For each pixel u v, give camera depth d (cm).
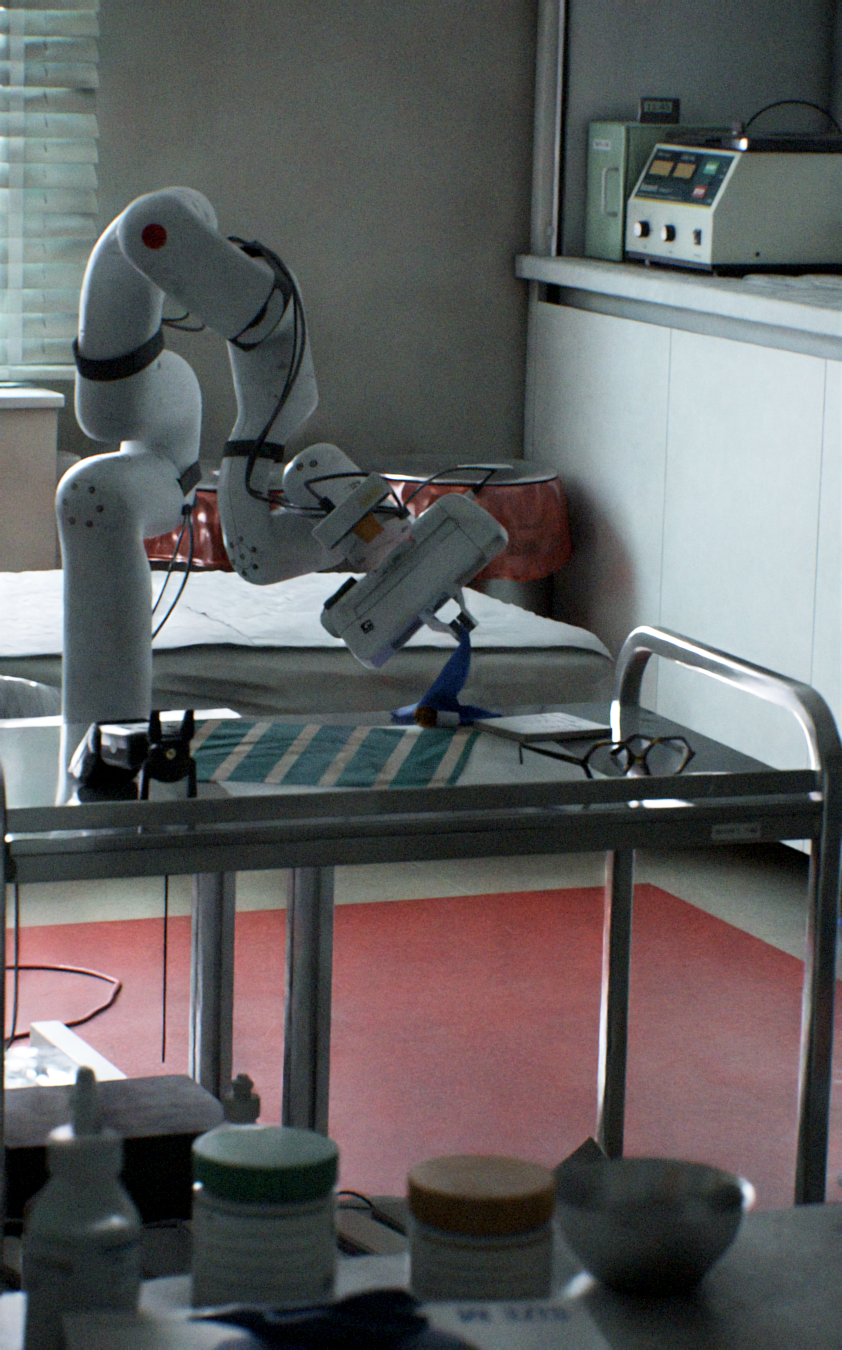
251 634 453.9
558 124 686.6
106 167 659.8
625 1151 491.9
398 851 339.4
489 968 582.4
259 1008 555.8
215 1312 166.7
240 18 664.7
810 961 357.0
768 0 699.7
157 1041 536.9
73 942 591.0
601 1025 405.0
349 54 673.9
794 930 611.8
